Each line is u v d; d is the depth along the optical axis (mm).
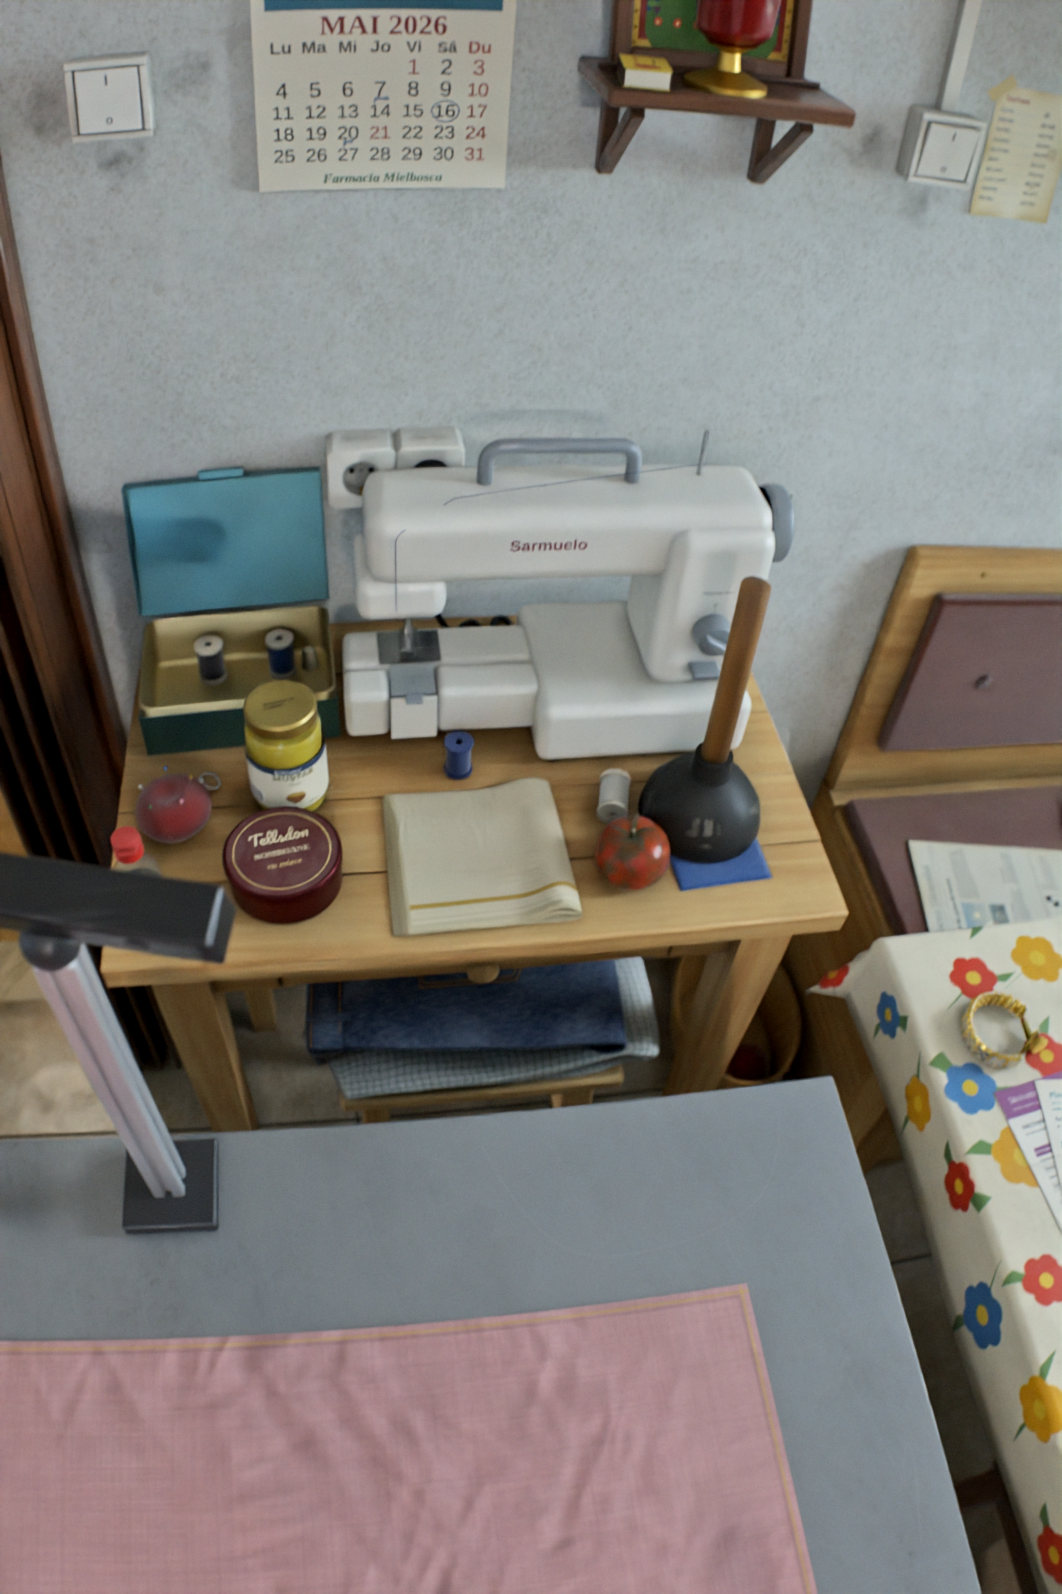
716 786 979
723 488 945
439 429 1044
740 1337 623
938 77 826
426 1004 1158
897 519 1206
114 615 1159
